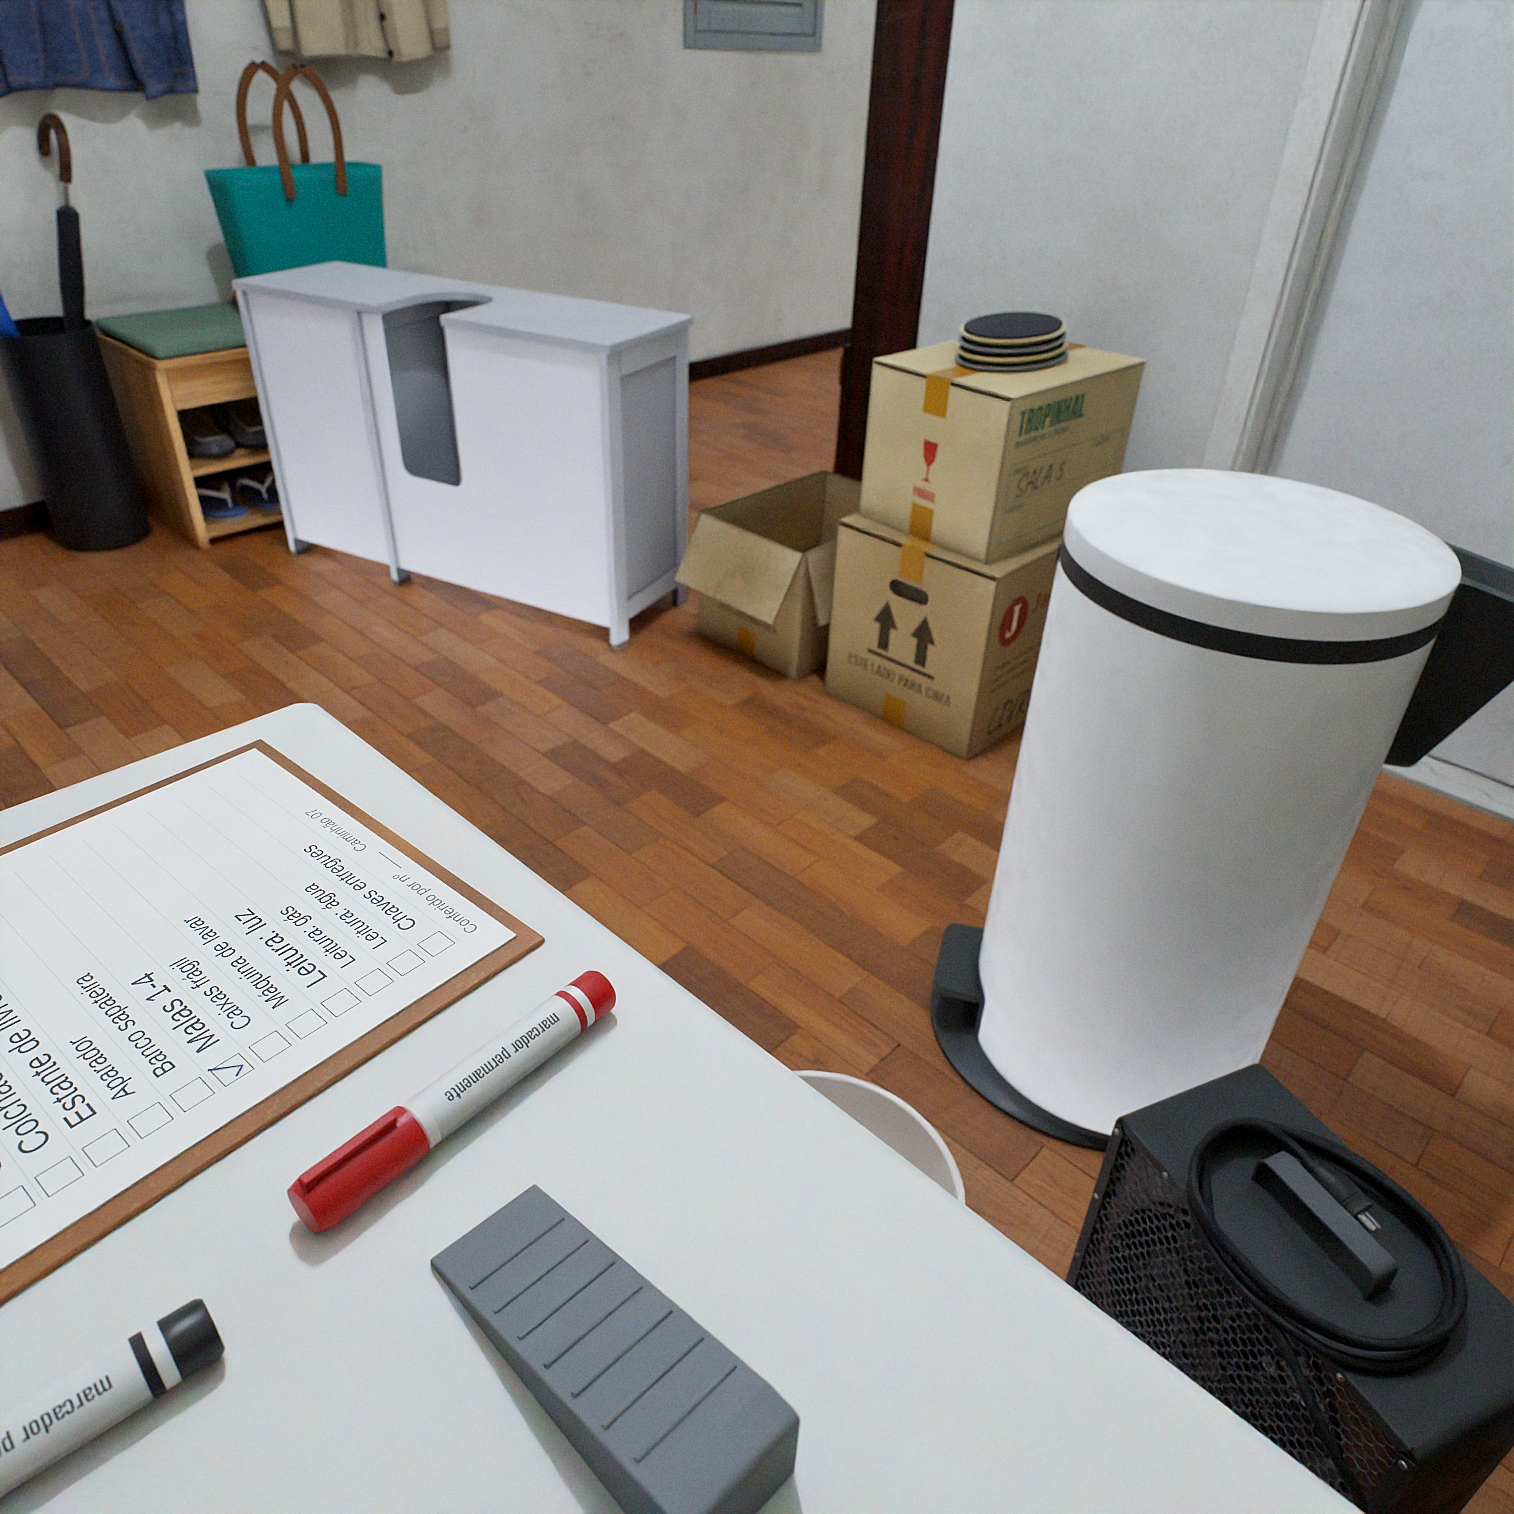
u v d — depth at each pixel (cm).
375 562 256.3
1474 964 154.9
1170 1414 31.4
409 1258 34.6
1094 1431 30.9
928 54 217.0
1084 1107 125.5
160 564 251.5
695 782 186.0
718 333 396.6
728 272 388.3
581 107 322.3
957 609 183.0
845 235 423.0
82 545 254.7
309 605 236.6
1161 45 176.8
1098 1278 102.8
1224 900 106.3
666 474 222.5
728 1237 35.5
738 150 369.8
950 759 194.5
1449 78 161.9
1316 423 192.2
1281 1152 88.8
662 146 347.7
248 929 46.1
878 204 237.5
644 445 212.2
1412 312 176.1
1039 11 187.9
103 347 253.1
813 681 216.2
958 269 216.7
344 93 274.7
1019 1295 34.2
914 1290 34.2
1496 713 189.4
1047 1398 31.6
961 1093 133.1
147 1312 32.9
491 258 321.2
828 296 429.9
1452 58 160.9
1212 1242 82.8
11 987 43.0
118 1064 40.0
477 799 179.9
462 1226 35.5
